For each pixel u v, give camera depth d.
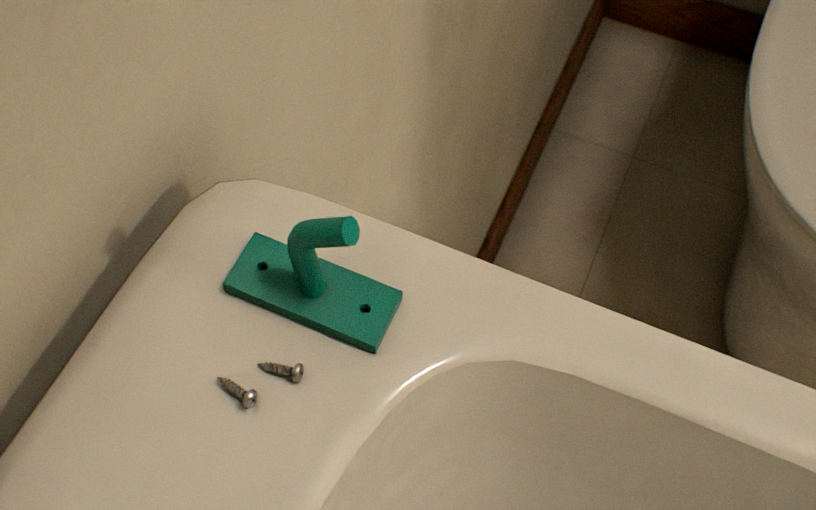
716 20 1.714
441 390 0.437
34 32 0.362
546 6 1.293
